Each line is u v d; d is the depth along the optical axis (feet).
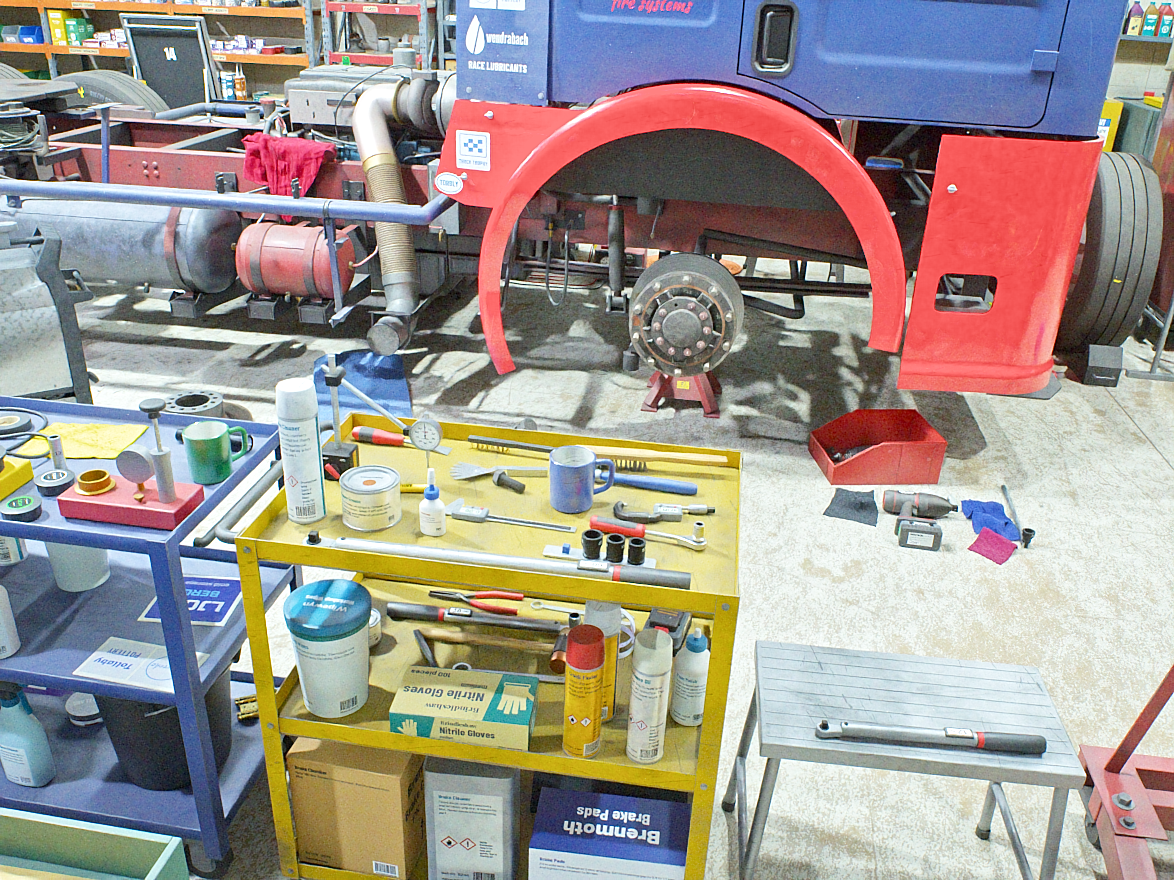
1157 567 10.655
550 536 5.418
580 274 13.907
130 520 5.478
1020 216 10.520
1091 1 9.689
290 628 5.479
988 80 10.132
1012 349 11.163
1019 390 11.353
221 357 15.069
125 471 5.535
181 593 5.416
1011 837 6.440
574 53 10.620
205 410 12.314
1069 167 10.302
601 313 17.720
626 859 5.778
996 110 10.241
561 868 5.872
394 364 14.909
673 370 11.639
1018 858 6.285
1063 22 9.862
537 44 10.627
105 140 12.201
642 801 6.188
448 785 5.730
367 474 5.494
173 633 5.462
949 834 7.184
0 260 10.425
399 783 5.738
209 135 15.863
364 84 14.015
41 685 5.813
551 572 4.986
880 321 11.086
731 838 7.079
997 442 13.423
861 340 16.985
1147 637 9.484
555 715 5.831
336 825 5.997
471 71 10.975
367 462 6.120
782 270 20.808
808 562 10.475
